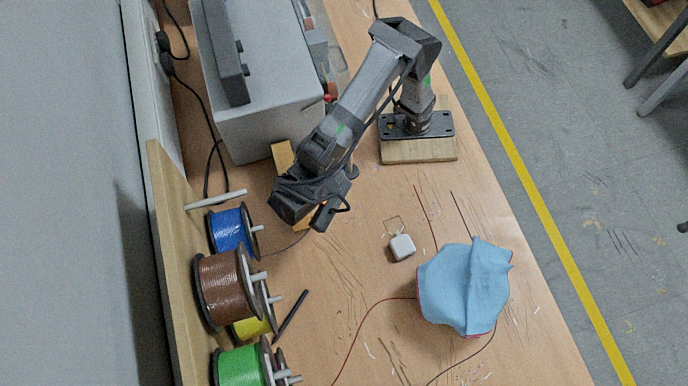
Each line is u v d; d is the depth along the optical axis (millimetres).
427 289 923
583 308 1846
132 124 955
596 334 1804
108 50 927
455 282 935
